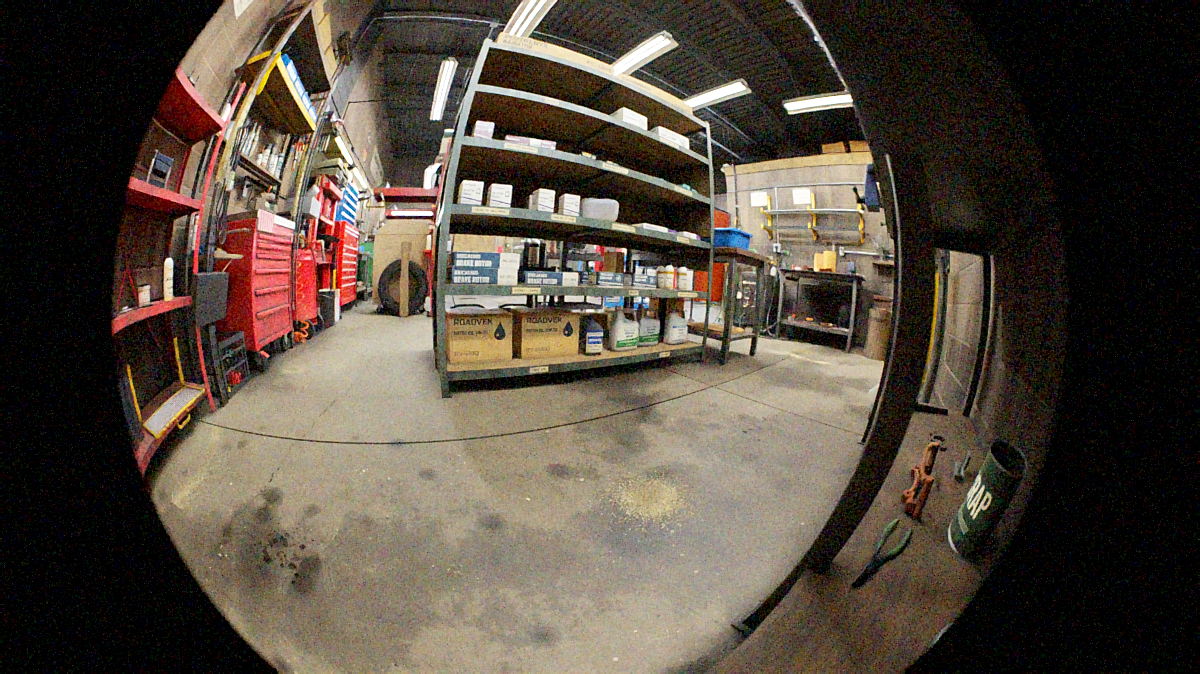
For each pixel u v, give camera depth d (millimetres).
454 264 1296
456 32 2841
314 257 1761
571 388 1579
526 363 1528
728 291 2073
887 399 178
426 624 211
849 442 806
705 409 1333
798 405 1277
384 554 346
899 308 174
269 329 1026
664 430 1136
